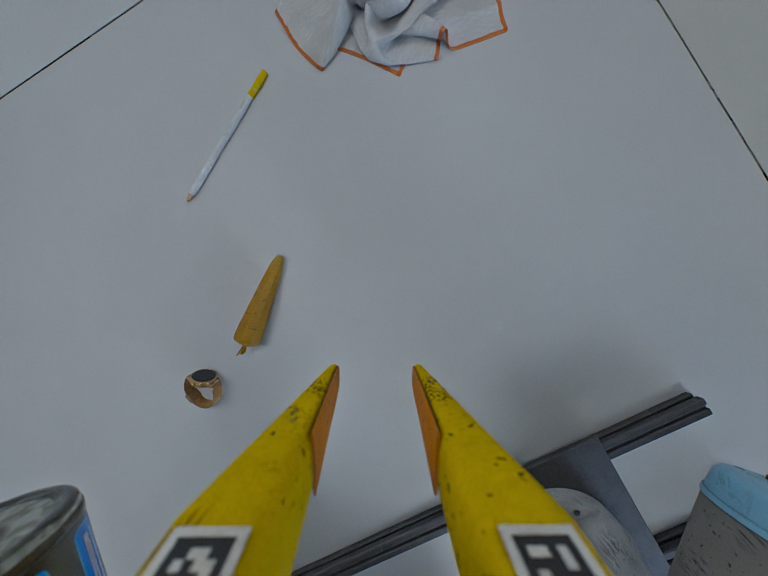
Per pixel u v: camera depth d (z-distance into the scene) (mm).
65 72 380
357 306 344
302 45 346
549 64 323
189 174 364
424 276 336
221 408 360
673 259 311
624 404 316
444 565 334
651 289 313
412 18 314
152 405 369
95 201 377
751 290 304
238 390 358
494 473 66
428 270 336
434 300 335
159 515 369
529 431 325
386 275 340
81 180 378
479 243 330
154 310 369
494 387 329
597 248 318
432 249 335
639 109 314
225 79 359
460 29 328
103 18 367
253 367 356
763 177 302
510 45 327
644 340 314
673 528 309
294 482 69
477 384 331
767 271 302
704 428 308
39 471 385
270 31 354
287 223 352
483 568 51
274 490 62
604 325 318
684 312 310
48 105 383
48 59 378
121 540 374
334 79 346
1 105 390
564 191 321
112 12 366
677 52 310
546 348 323
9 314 389
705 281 308
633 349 315
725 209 306
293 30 347
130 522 372
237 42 358
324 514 348
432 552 336
